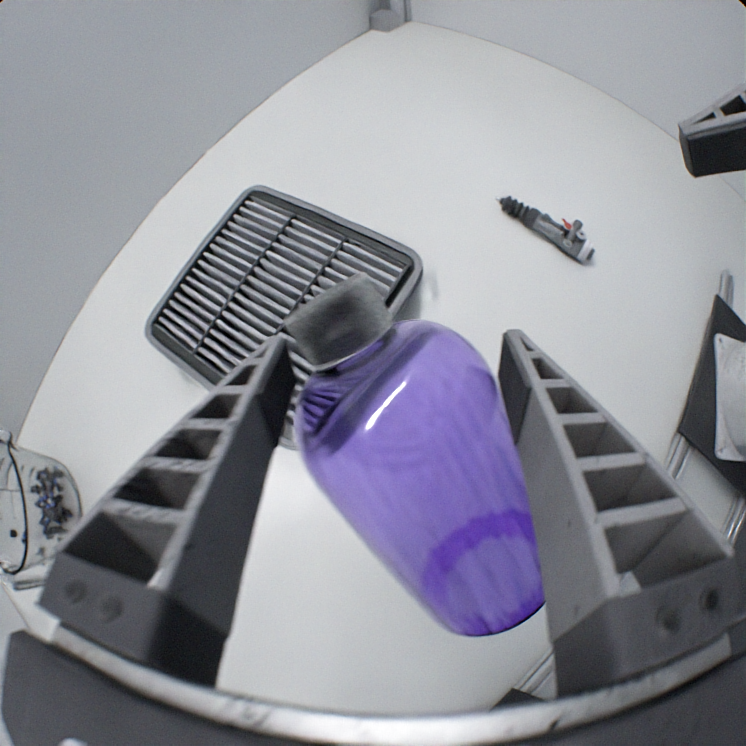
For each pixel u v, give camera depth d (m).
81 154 0.266
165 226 0.399
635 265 0.330
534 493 0.072
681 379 0.300
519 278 0.339
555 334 0.324
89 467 0.344
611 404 0.305
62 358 0.379
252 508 0.077
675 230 0.334
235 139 0.420
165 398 0.349
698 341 0.305
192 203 0.401
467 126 0.387
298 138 0.406
